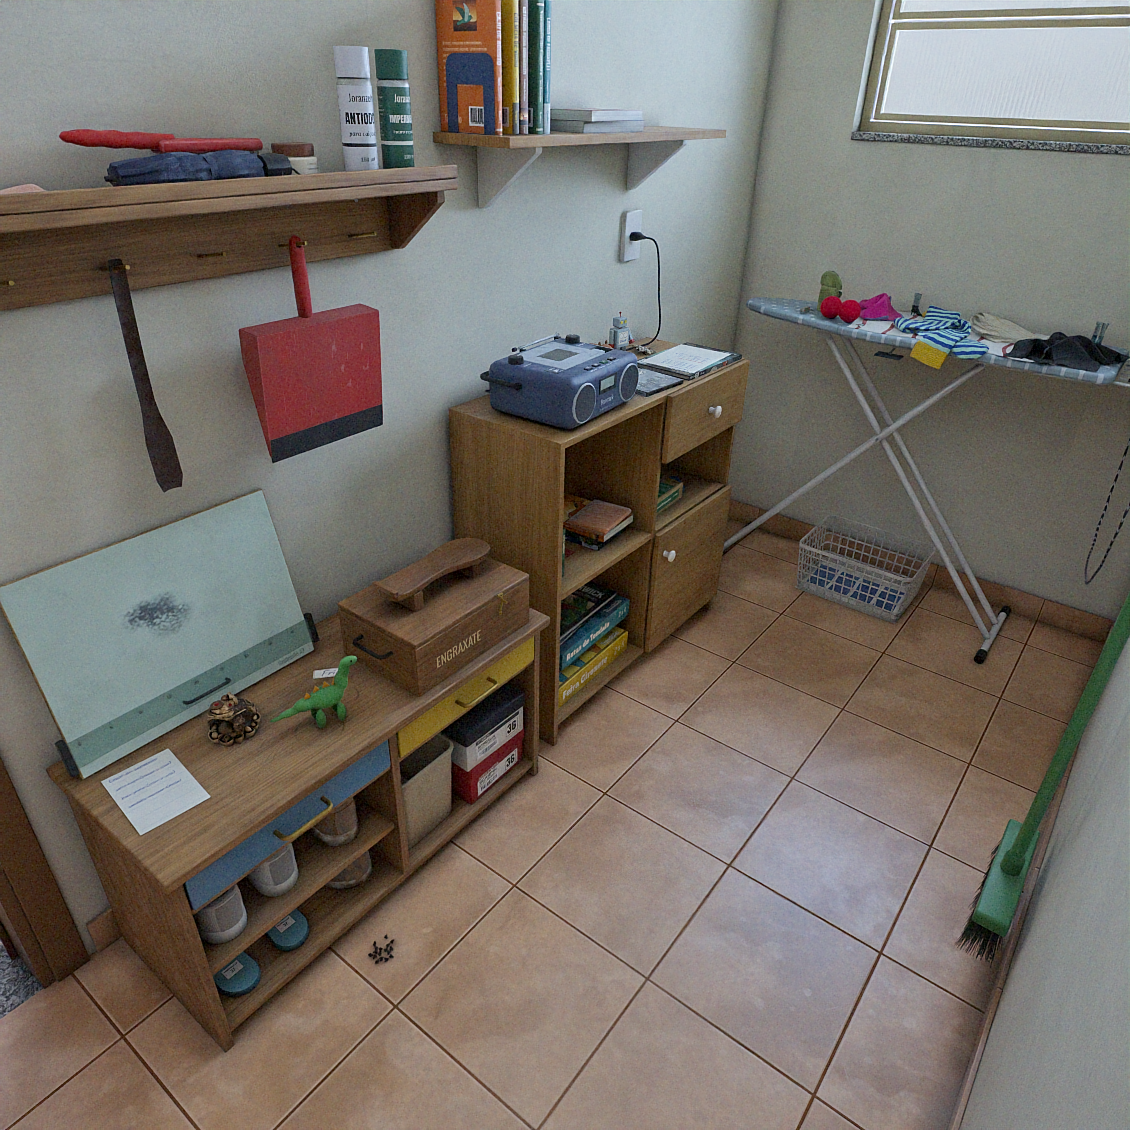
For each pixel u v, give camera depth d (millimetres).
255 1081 1311
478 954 1513
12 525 1146
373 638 1474
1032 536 2457
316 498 1565
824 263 2520
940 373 2437
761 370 2787
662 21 1928
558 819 1798
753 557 2839
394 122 1310
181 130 1154
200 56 1142
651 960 1511
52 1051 1344
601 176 1935
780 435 2838
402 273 1553
